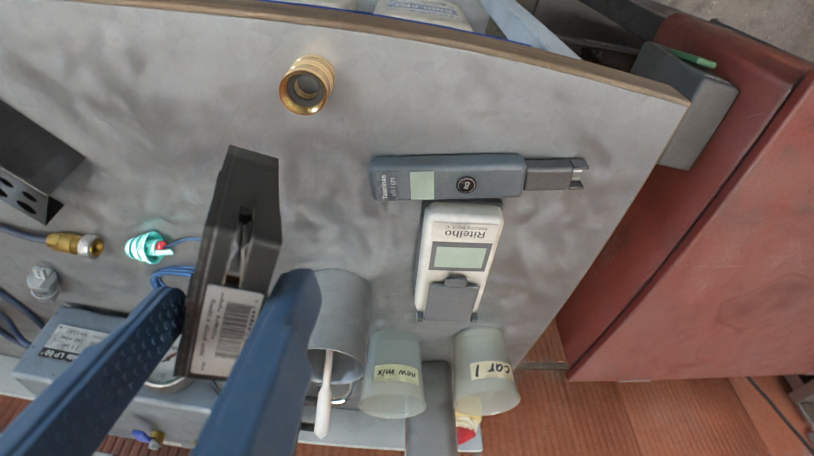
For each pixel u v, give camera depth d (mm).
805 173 279
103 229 333
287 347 95
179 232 337
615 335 427
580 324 498
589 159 295
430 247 310
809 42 1049
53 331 374
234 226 106
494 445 620
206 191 307
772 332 456
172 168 291
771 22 1015
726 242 331
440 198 294
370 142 283
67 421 80
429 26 258
